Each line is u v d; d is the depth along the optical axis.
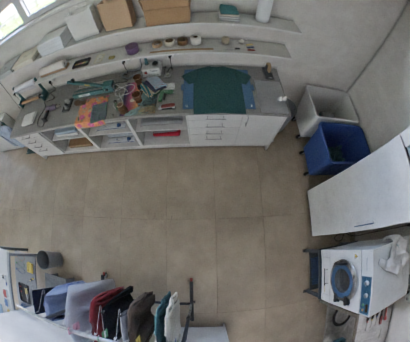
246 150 2.641
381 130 1.635
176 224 2.337
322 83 2.122
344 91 2.185
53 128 1.780
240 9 1.297
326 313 1.730
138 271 2.147
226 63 1.969
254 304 2.005
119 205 2.410
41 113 1.844
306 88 2.136
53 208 2.384
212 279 2.122
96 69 1.879
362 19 1.042
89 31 1.225
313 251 1.997
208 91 1.840
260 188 2.471
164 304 1.290
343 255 1.429
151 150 2.652
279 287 2.063
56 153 2.475
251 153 2.627
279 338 1.819
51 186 2.493
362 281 1.090
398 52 1.025
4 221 2.278
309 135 2.502
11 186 2.492
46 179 2.530
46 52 1.229
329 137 2.247
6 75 1.237
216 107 1.759
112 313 1.258
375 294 0.931
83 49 1.556
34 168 2.596
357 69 1.734
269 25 1.265
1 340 0.506
